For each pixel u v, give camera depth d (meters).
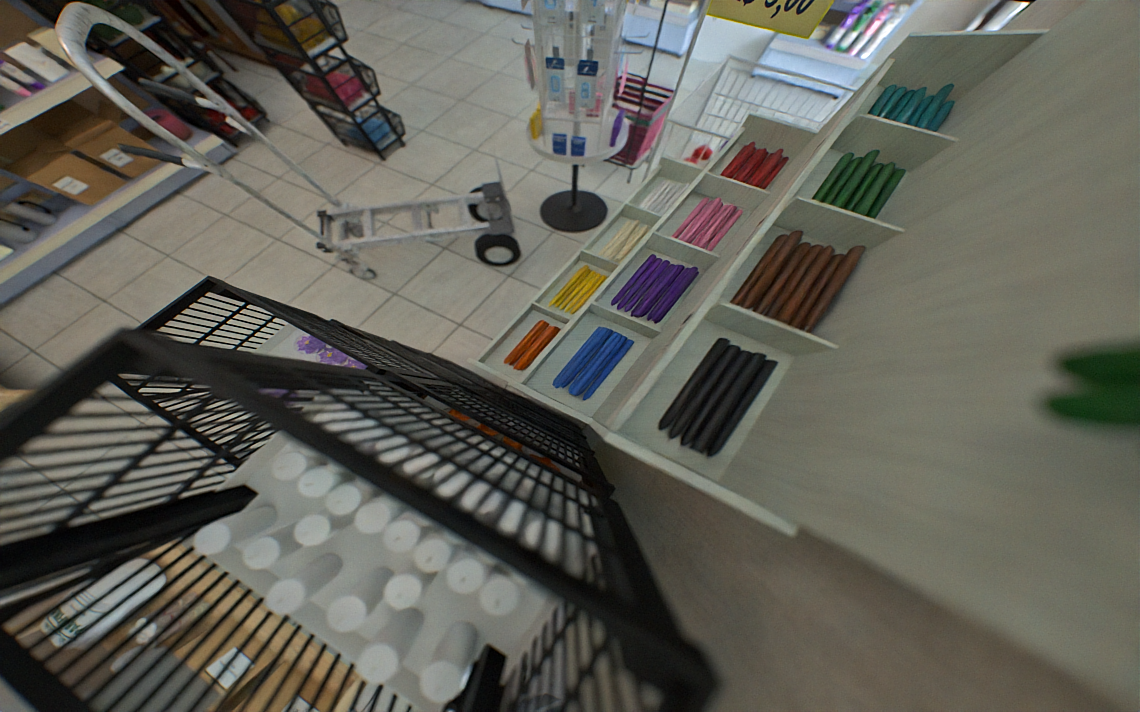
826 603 0.187
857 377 0.231
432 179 1.711
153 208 1.689
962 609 0.111
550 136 1.151
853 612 0.173
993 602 0.106
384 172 1.736
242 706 0.200
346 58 1.323
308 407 0.296
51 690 0.178
